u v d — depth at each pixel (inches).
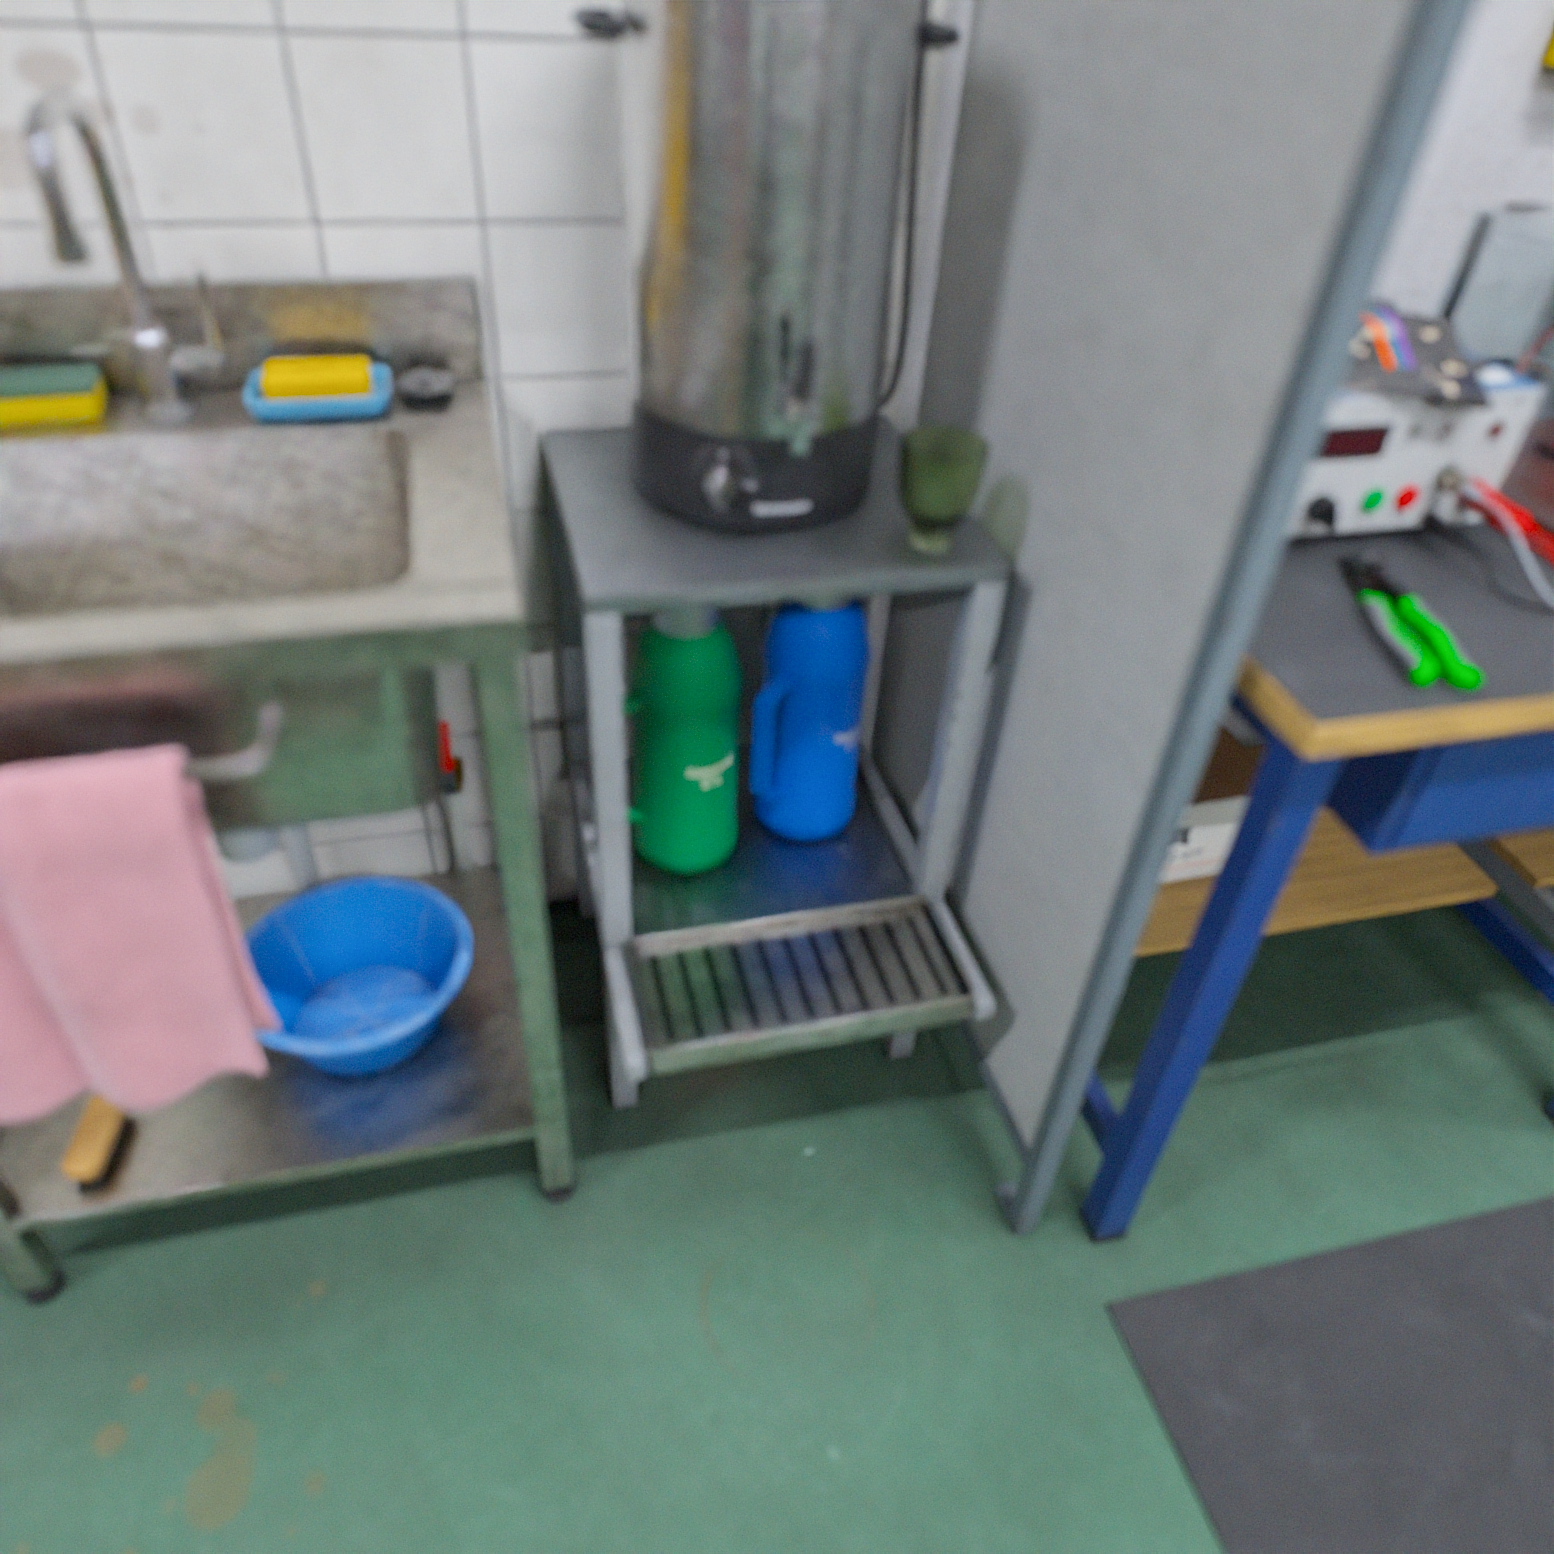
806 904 53.24
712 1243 52.50
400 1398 46.63
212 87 40.20
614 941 50.20
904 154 38.75
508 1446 45.46
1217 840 61.33
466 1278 50.62
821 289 38.57
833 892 53.95
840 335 39.97
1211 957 41.53
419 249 44.97
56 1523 42.62
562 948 65.84
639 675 48.45
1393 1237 54.39
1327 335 27.80
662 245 38.43
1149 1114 47.16
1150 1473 45.96
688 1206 53.85
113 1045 36.10
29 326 42.82
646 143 37.01
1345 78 26.69
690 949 50.65
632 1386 47.47
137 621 32.44
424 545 36.73
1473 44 50.48
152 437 42.03
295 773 37.66
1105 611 39.83
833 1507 44.41
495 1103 50.73
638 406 43.26
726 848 54.50
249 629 32.43
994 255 44.75
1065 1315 50.78
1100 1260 52.87
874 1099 59.02
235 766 32.42
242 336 44.81
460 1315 49.35
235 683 33.01
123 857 32.48
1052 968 47.16
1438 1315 51.53
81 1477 43.83
